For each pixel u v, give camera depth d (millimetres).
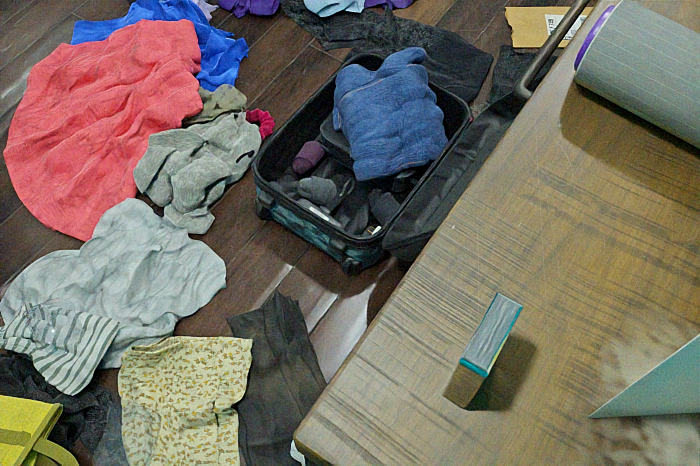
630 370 323
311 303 1474
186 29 1757
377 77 1552
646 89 369
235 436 1319
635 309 339
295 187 1612
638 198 373
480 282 345
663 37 363
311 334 1438
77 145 1635
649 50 363
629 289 345
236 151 1599
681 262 353
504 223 363
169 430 1321
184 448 1303
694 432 309
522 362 324
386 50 1833
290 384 1372
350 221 1547
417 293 342
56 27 1880
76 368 1299
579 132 395
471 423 309
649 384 264
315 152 1597
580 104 406
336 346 1426
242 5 1903
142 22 1759
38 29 1875
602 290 344
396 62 1524
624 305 340
